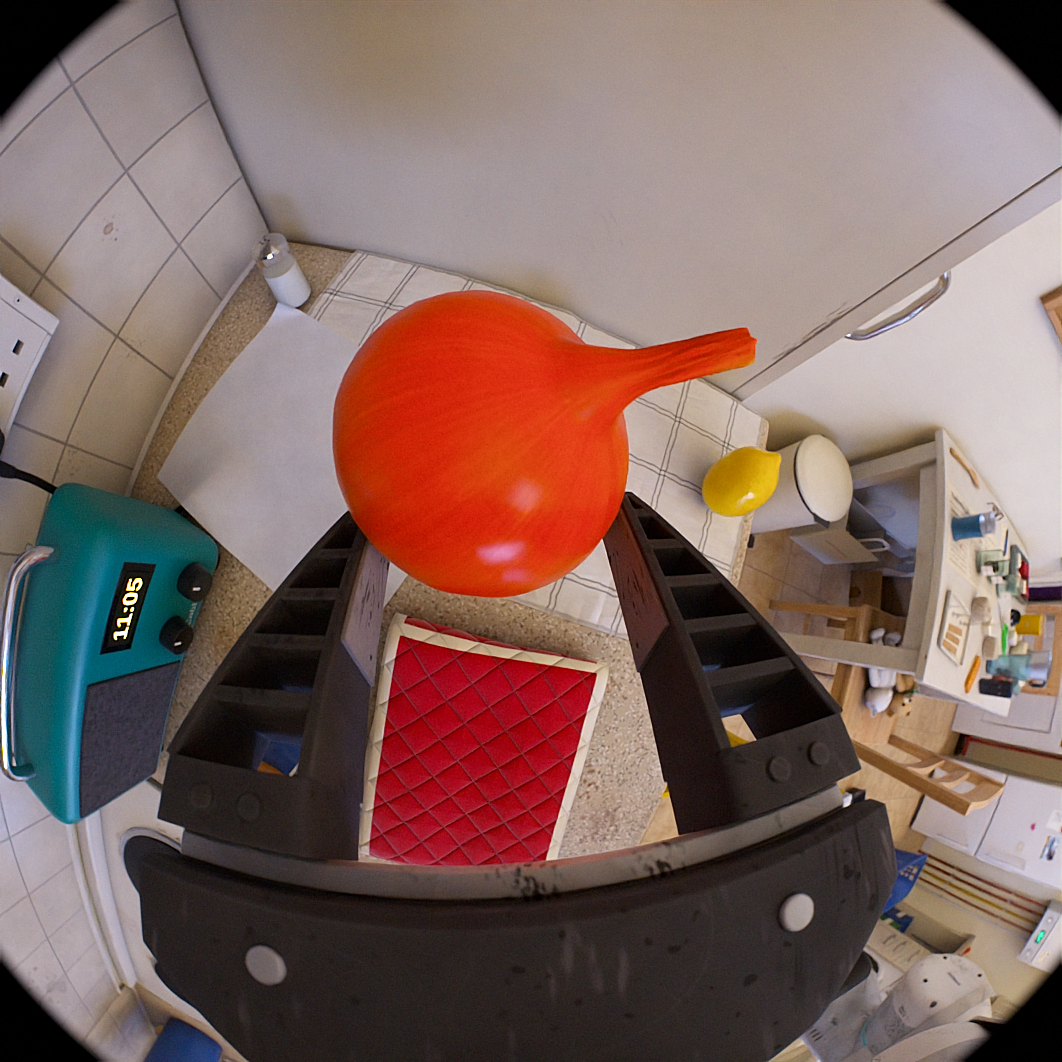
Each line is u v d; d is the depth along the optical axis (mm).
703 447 364
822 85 75
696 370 67
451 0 79
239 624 282
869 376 749
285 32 81
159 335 237
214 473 276
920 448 798
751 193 165
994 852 747
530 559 73
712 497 324
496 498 64
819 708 59
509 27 97
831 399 908
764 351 298
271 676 69
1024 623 717
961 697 646
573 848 308
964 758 1515
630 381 67
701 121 132
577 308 345
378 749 262
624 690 330
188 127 124
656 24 79
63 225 83
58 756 112
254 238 288
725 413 374
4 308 63
